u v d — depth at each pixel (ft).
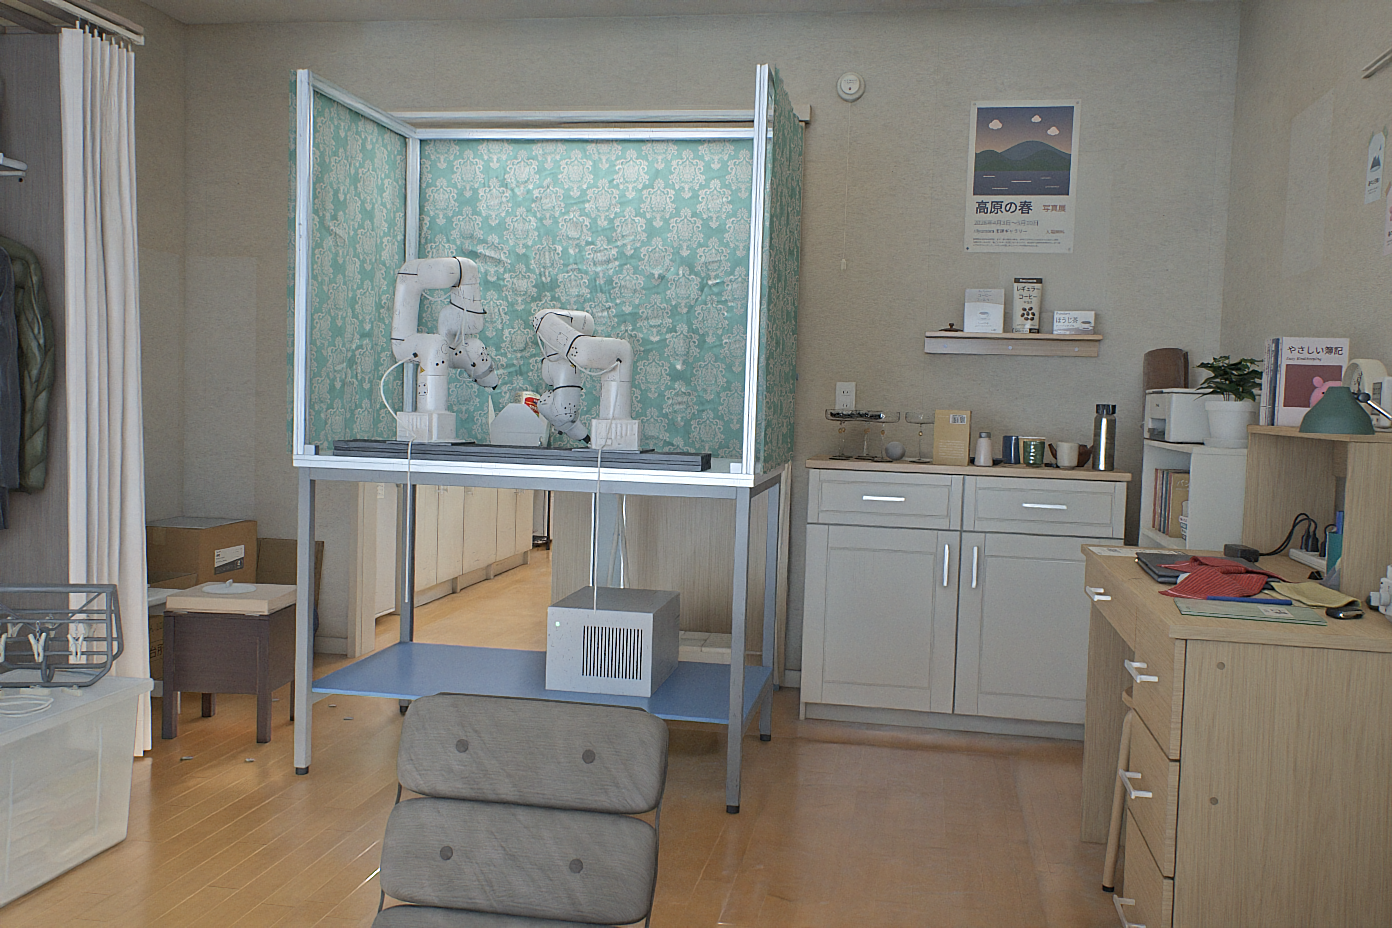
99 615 10.835
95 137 10.543
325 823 9.742
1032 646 12.764
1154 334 13.859
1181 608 6.650
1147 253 13.829
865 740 12.584
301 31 15.489
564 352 10.307
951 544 12.857
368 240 12.076
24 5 10.525
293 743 11.857
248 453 15.919
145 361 15.226
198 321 15.947
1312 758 6.217
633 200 12.558
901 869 9.168
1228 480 9.864
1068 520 12.636
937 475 12.848
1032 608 12.744
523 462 10.420
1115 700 9.784
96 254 10.521
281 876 8.684
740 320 12.421
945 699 12.951
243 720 12.605
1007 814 10.477
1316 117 10.654
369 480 10.662
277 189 15.658
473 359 11.047
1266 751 6.254
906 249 14.297
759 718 13.300
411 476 10.594
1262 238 12.183
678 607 12.152
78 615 10.452
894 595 12.991
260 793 10.403
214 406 15.970
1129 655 9.747
